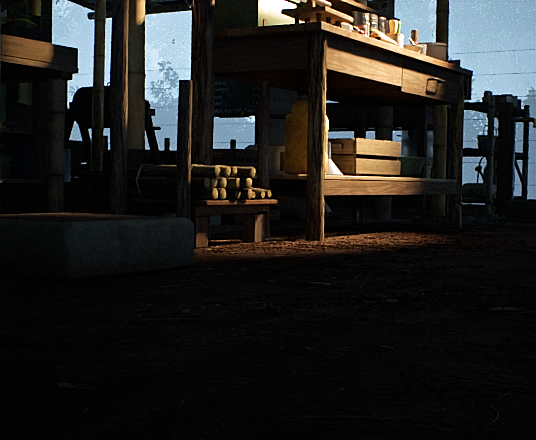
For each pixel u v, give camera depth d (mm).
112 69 3066
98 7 7920
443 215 6447
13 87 6611
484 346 1263
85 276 2029
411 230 4325
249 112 11361
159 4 12245
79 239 2008
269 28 3478
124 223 2144
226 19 3611
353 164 4003
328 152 3867
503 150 6521
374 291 1902
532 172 11099
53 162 3483
